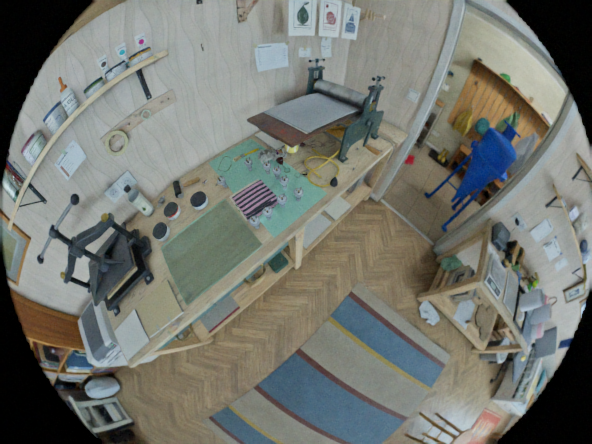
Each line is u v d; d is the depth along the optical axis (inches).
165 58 13.49
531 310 13.86
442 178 80.97
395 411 27.99
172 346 24.22
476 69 37.11
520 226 22.72
